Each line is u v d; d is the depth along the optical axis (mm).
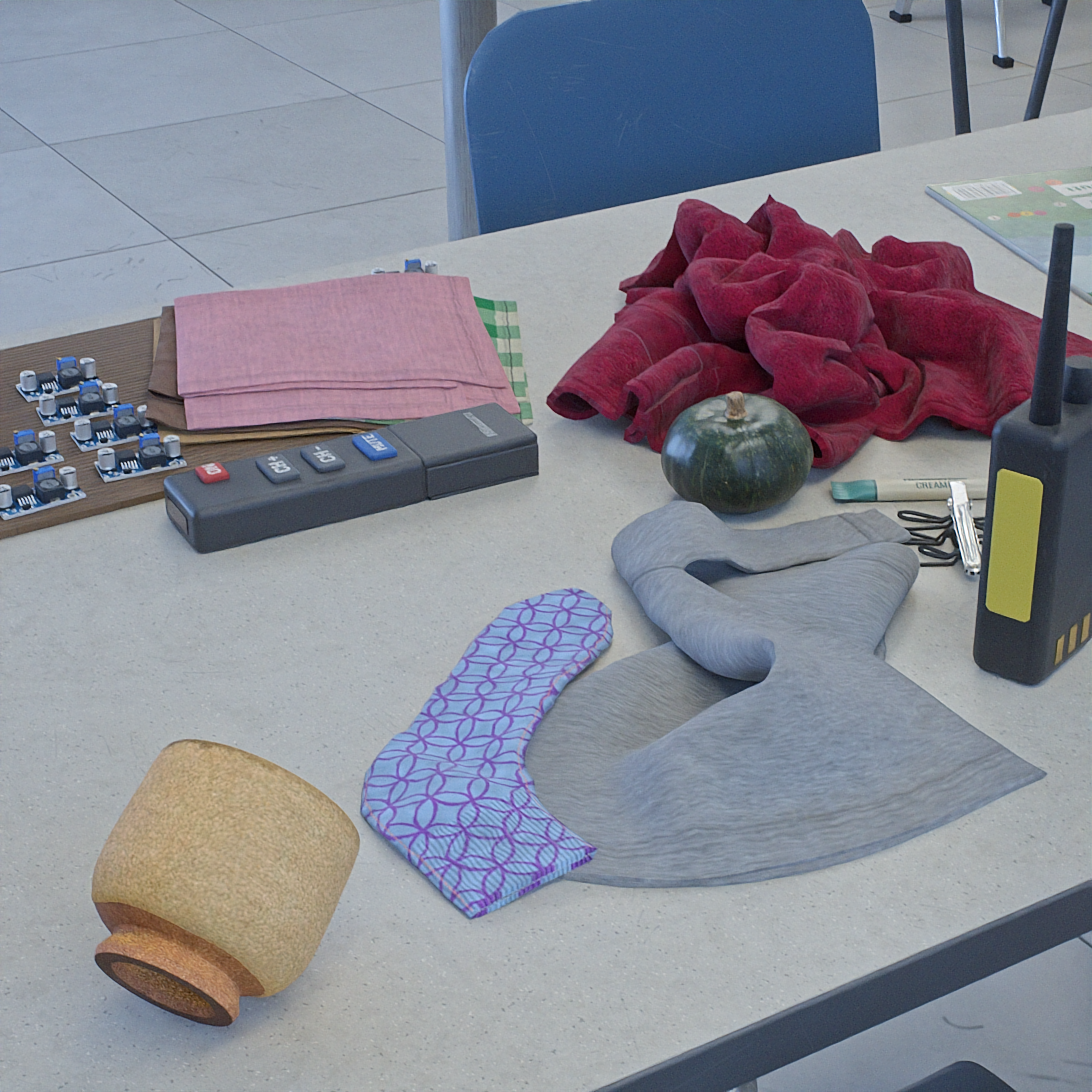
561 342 1255
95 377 1199
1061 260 824
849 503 1060
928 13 5001
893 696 869
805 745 814
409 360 1189
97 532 1045
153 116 4340
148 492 1073
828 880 784
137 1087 692
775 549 1006
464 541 1030
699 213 1234
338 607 974
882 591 938
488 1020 718
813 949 749
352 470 1047
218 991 685
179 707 899
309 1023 718
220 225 3727
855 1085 1763
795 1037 727
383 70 4627
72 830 820
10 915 774
